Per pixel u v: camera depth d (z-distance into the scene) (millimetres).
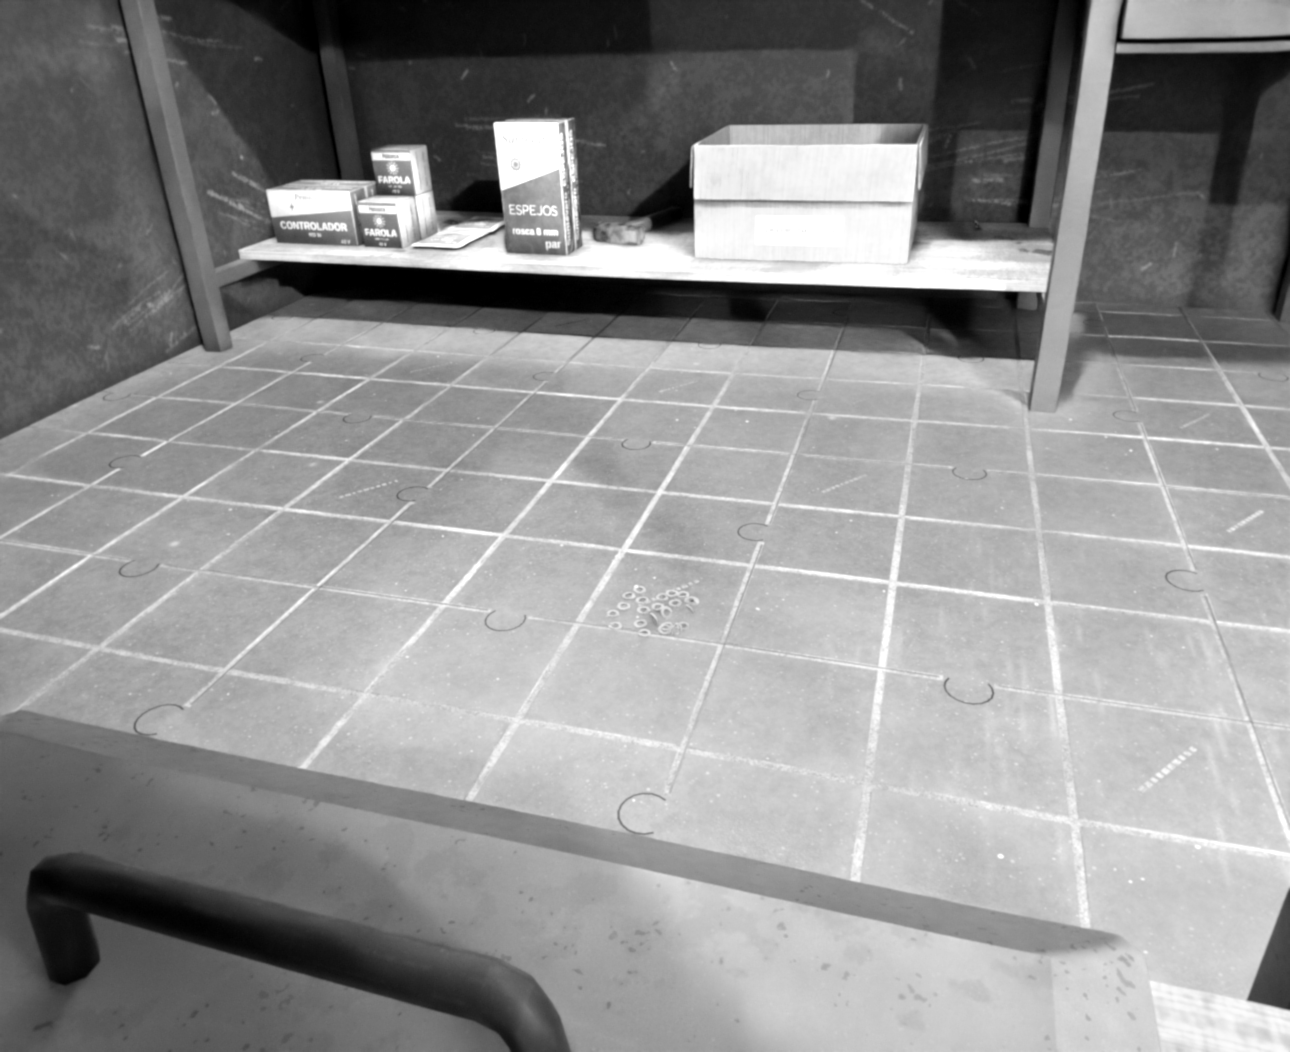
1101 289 2060
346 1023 241
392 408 1675
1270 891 725
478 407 1667
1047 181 1931
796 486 1353
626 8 2083
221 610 1122
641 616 1077
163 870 287
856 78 2015
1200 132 1880
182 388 1798
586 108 2201
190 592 1160
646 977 250
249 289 2157
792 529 1243
